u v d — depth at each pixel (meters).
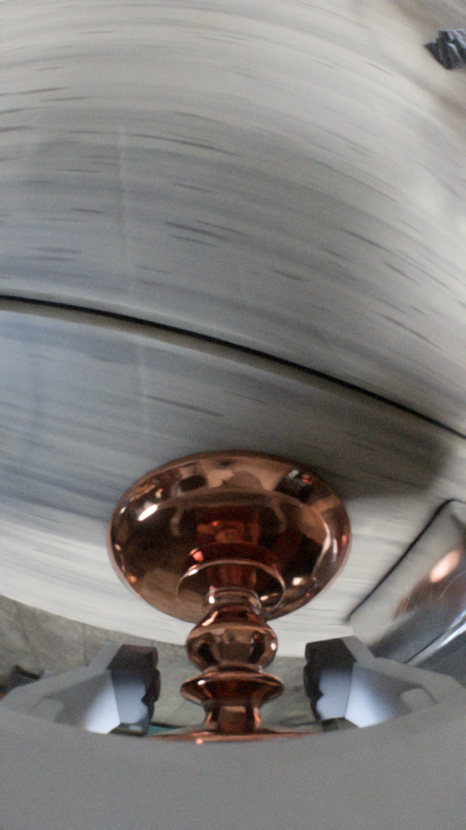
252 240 0.072
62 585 0.146
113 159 0.059
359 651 0.067
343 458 0.104
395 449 0.102
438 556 0.107
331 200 0.064
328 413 0.096
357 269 0.073
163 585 0.120
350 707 0.060
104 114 0.051
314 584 0.121
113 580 0.141
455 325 0.078
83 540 0.128
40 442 0.104
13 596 0.158
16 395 0.095
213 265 0.075
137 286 0.078
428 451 0.102
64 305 0.089
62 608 0.159
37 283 0.077
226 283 0.078
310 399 0.094
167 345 0.087
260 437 0.101
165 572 0.115
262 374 0.091
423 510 0.116
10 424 0.100
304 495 0.103
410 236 0.066
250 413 0.097
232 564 0.102
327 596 0.145
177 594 0.112
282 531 0.104
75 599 0.152
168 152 0.059
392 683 0.051
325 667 0.063
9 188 0.060
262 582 0.105
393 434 0.099
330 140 0.054
